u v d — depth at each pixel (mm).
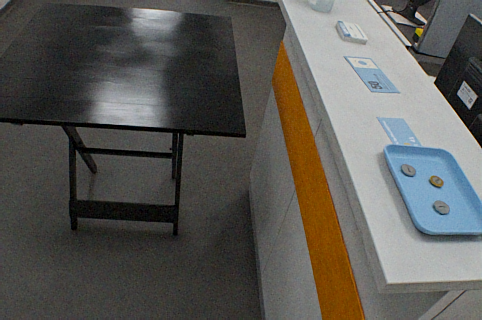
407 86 746
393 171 522
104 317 1347
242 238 1701
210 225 1727
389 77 761
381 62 806
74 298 1379
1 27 2776
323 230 859
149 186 1840
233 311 1444
